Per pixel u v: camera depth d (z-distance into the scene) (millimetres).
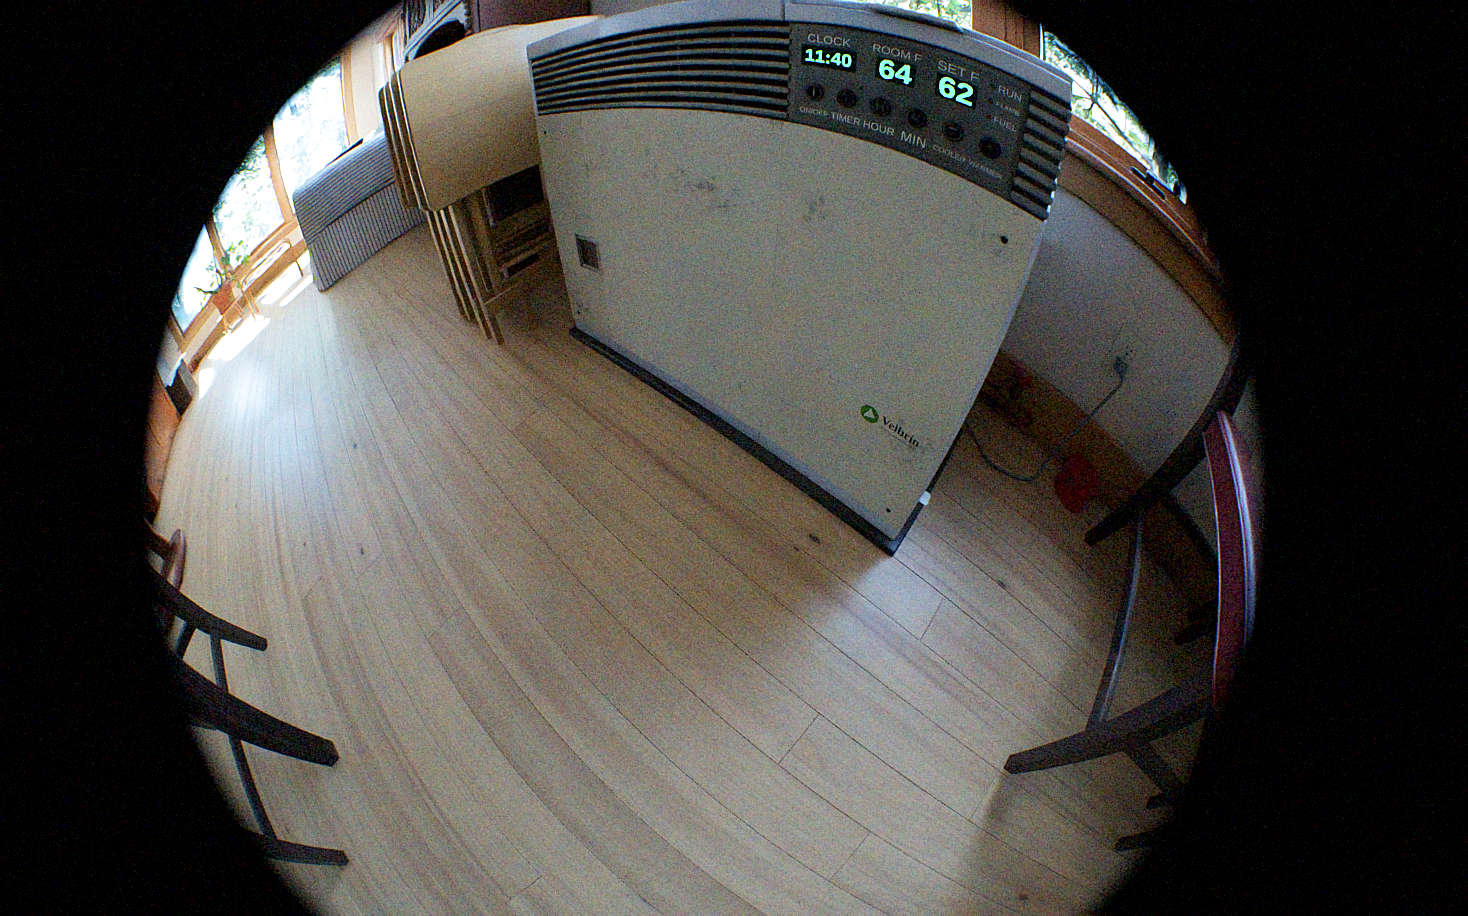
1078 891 246
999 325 312
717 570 623
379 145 1150
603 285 730
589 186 566
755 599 598
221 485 749
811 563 625
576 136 497
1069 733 432
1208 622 339
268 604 554
